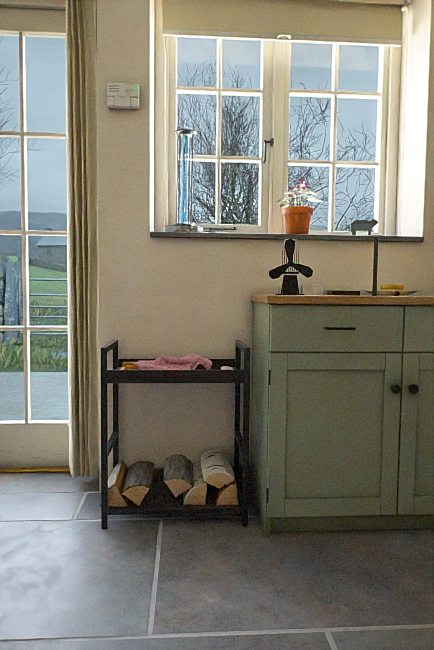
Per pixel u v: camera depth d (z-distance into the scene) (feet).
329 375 5.299
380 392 5.350
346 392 5.325
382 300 5.213
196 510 5.560
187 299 6.448
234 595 4.325
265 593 4.359
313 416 5.318
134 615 4.041
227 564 4.820
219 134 7.259
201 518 5.818
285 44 7.216
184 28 6.808
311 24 6.919
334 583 4.521
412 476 5.411
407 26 6.903
